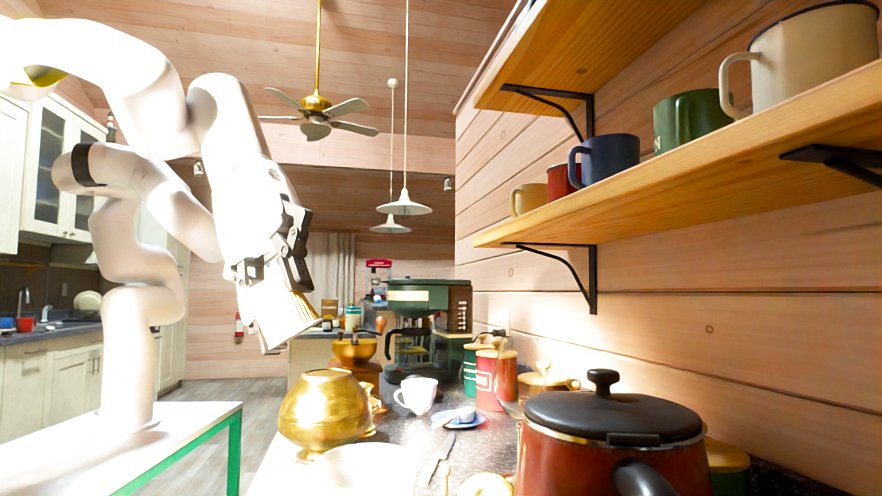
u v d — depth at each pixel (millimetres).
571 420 271
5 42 445
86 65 434
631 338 769
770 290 520
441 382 1395
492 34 4198
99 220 956
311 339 3009
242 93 541
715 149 325
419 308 1391
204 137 506
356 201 5989
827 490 431
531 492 280
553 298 1066
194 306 5808
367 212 6206
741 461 448
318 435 704
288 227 491
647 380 725
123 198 994
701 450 265
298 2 3776
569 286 990
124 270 952
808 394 470
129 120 479
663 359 689
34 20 463
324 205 5989
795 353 485
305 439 705
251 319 764
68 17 3684
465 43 4246
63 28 441
